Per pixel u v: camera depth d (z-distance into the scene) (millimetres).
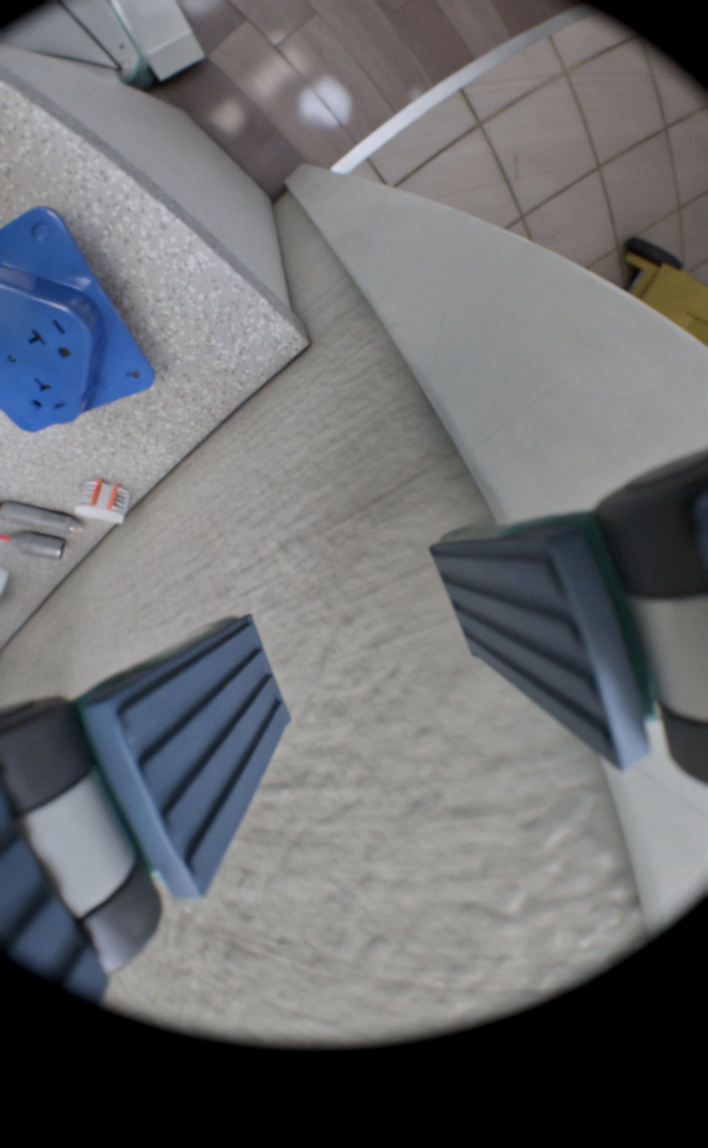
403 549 113
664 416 63
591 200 808
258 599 149
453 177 778
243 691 53
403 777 80
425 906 59
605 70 509
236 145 682
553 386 85
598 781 54
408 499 121
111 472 279
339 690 105
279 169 739
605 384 75
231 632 59
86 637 276
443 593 98
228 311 194
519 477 81
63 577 404
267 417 220
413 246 167
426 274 147
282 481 177
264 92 596
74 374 161
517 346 98
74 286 144
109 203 139
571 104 602
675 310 767
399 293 155
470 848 62
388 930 60
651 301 839
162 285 176
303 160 728
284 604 138
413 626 99
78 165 122
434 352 121
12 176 117
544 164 740
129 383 190
